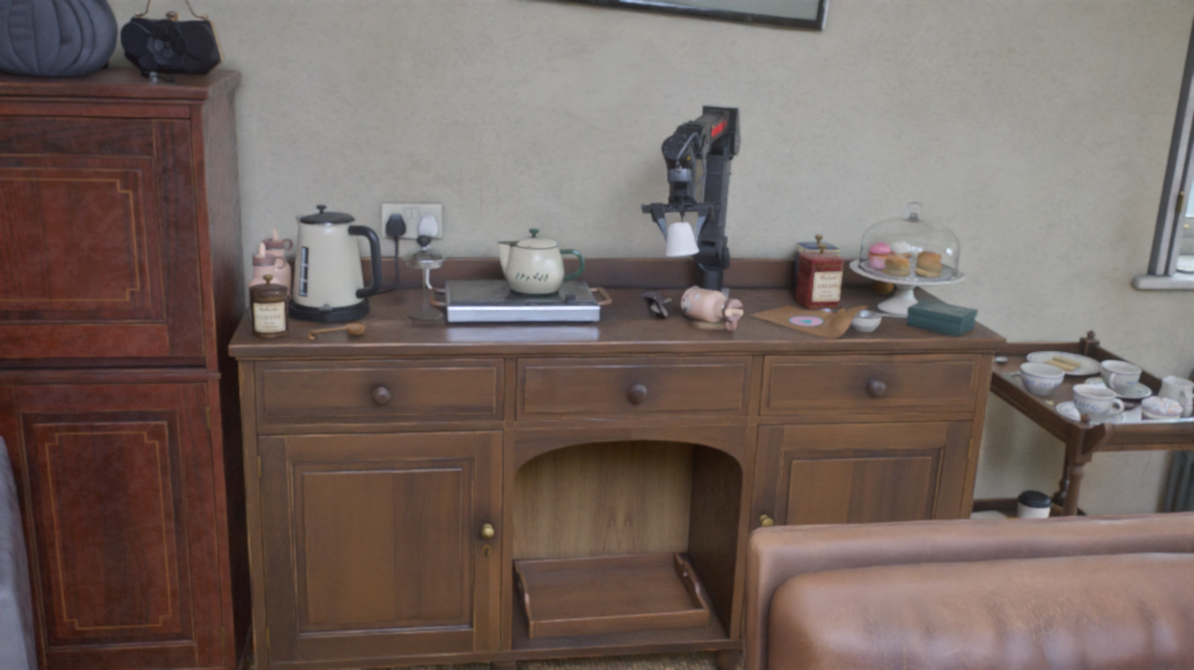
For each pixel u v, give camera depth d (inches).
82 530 96.12
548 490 119.96
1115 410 104.21
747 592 49.03
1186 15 116.73
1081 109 117.97
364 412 95.69
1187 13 116.68
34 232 88.53
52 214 88.34
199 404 94.38
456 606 102.66
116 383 92.98
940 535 49.51
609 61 109.19
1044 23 114.68
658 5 107.43
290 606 100.04
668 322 102.91
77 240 89.19
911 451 105.43
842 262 108.51
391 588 101.16
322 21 104.19
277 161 107.19
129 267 90.40
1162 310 126.35
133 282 90.79
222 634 100.50
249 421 94.64
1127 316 125.90
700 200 108.23
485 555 101.44
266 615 100.35
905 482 106.03
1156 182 121.69
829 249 112.53
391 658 103.10
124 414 94.02
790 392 101.18
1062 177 119.87
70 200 88.24
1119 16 115.67
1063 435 99.44
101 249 89.67
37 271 89.42
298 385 94.14
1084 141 119.06
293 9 103.51
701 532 118.35
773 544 48.33
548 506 120.50
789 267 116.37
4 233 88.21
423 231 109.65
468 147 109.52
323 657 101.99
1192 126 120.94
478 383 96.48
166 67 96.16
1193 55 118.44
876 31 112.30
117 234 89.52
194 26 95.10
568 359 97.25
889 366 101.92
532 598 113.43
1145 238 123.44
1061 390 111.19
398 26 105.32
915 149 116.48
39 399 92.24
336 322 98.87
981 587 46.75
